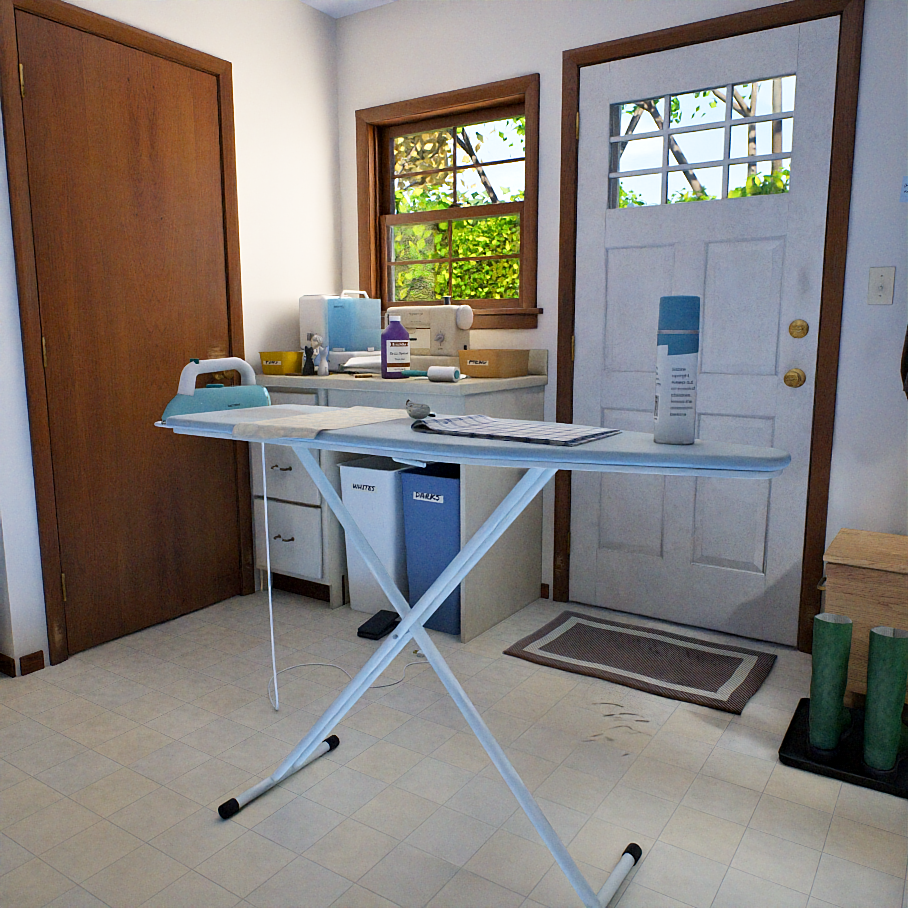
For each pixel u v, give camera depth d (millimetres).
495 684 2393
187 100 2792
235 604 3101
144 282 2709
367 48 3308
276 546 3114
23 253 2344
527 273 3016
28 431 2416
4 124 2272
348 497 2953
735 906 1467
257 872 1561
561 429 1396
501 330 3126
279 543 3102
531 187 2956
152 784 1865
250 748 2026
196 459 2956
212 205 2920
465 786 1855
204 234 2901
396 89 3254
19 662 2453
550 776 1897
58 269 2452
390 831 1688
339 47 3389
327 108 3381
